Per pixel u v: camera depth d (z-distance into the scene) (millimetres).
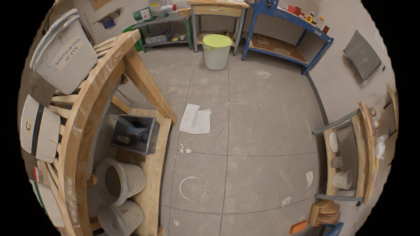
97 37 1311
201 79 1250
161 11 1000
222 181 799
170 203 703
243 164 857
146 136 793
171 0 1030
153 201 582
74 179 94
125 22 1235
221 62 1202
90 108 170
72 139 114
